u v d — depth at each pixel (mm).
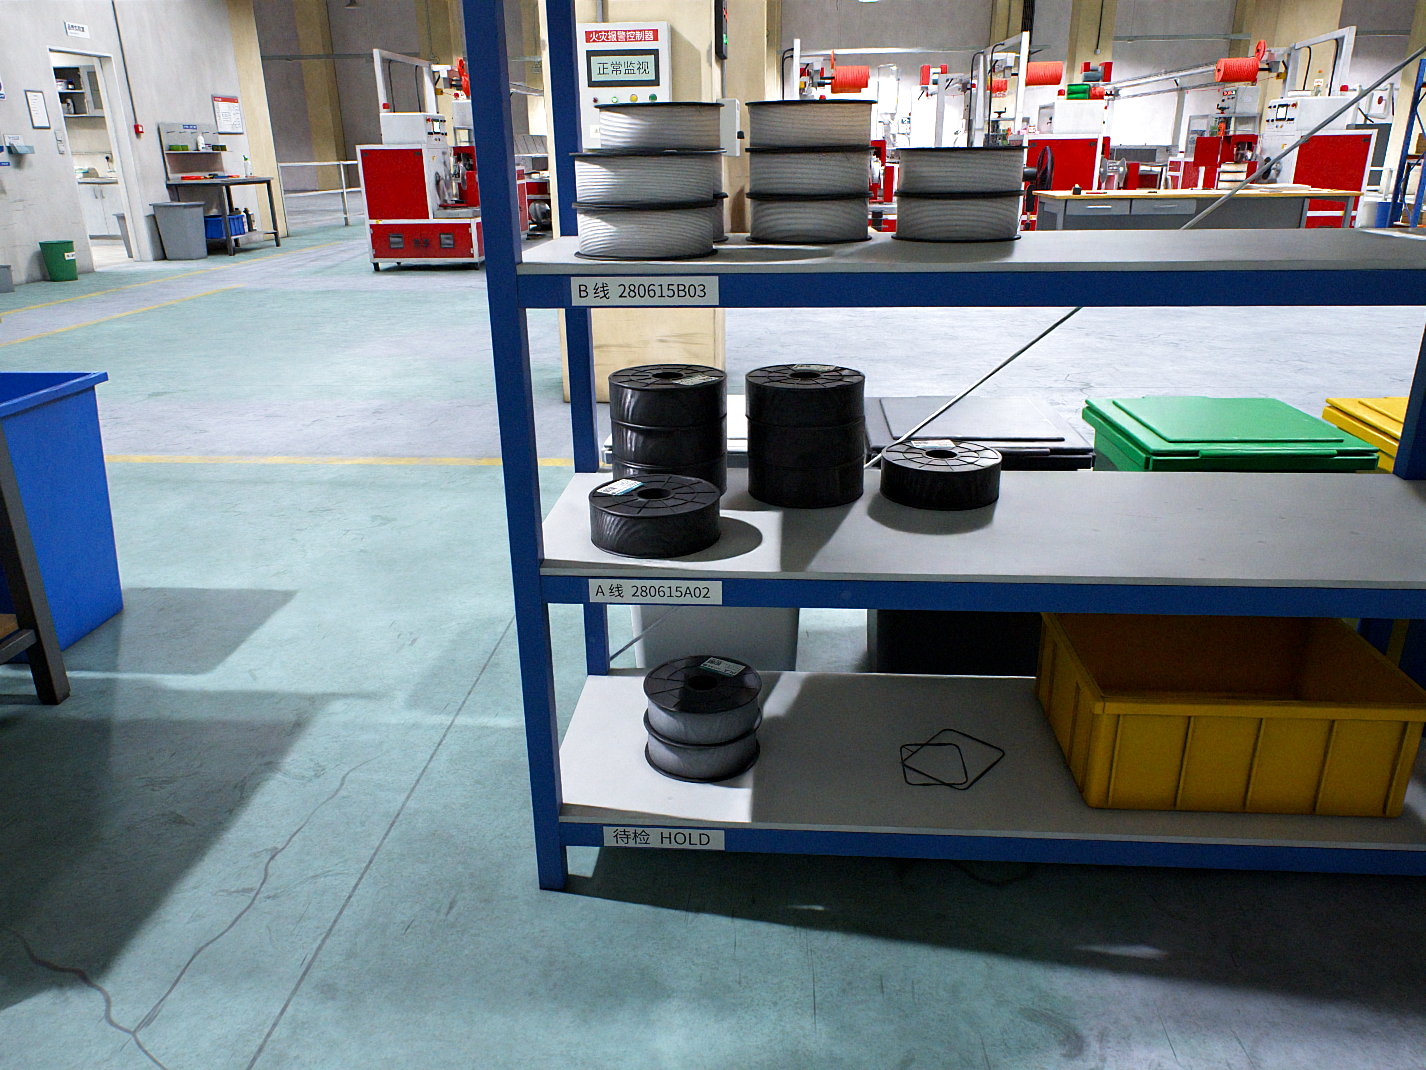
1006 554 1490
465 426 4460
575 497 1761
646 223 1335
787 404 1634
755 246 1525
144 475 3841
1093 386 5022
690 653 2132
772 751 1775
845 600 1448
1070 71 21442
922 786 1672
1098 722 1561
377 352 6140
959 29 30113
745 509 1691
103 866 1728
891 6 30035
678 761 1692
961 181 1507
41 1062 1356
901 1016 1408
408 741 2082
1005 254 1364
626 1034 1385
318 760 2021
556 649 2456
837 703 1925
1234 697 1914
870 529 1594
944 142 31199
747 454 1746
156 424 4568
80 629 2535
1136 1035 1372
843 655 2407
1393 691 1596
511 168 1293
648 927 1575
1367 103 22592
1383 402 2149
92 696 2273
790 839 1593
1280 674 1903
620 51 4204
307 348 6298
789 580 1443
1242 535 1548
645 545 1485
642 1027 1396
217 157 12870
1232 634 1882
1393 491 1731
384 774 1973
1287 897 1618
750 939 1548
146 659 2437
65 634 2481
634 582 1461
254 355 6103
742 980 1472
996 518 1633
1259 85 12784
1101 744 1567
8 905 1641
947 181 1512
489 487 3646
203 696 2266
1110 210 7703
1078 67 21134
